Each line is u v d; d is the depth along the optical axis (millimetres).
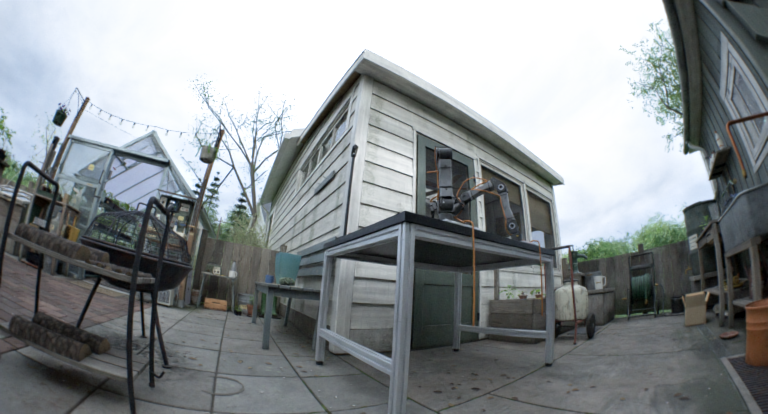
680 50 985
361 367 1377
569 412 611
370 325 1804
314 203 2866
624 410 477
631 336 1467
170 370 740
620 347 1254
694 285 1571
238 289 3312
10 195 906
